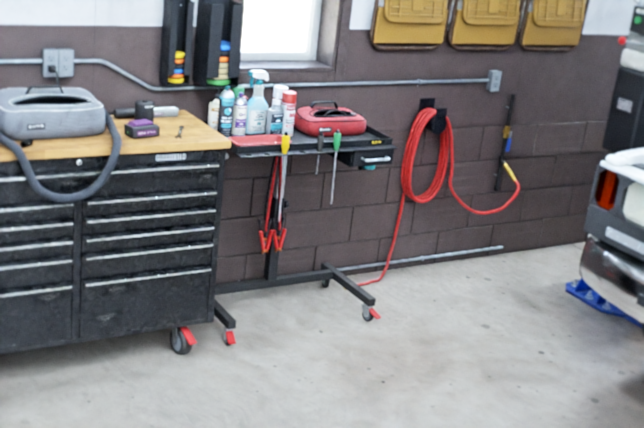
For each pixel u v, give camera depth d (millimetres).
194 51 4245
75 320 3792
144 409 3709
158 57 4172
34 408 3627
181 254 3939
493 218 5585
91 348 4112
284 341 4372
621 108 4761
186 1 4131
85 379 3868
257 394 3909
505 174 5510
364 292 4662
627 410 4111
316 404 3886
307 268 5003
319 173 4831
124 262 3815
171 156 3759
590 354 4586
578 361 4502
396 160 5058
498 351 4512
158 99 4241
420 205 5256
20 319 3668
